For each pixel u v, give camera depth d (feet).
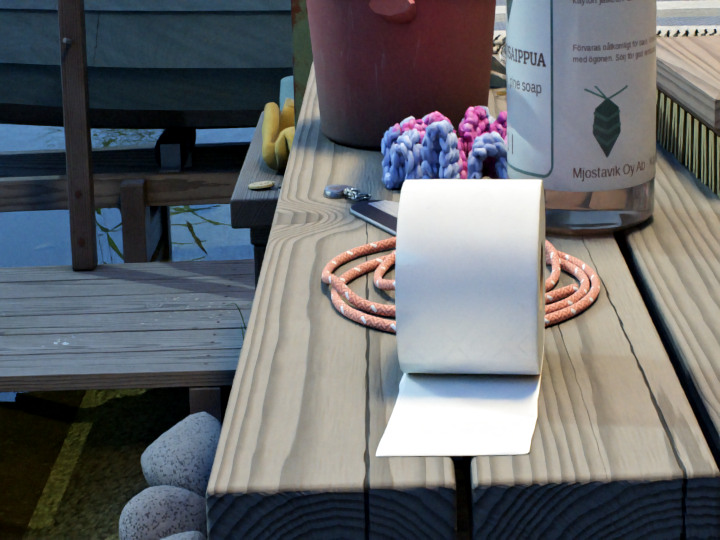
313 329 2.581
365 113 3.686
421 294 2.276
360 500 2.034
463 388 2.317
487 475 2.042
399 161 3.357
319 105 3.827
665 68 3.543
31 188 16.142
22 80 15.223
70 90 13.923
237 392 2.339
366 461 2.096
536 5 2.940
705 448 2.091
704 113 3.262
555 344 2.476
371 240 3.035
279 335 2.561
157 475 10.939
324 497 2.034
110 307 13.265
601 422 2.185
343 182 3.448
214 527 2.044
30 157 17.243
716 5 5.330
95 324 12.878
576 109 2.944
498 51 4.828
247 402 2.301
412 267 2.277
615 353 2.429
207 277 13.937
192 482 10.770
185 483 10.787
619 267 2.824
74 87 13.918
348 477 2.052
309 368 2.419
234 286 13.674
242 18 14.515
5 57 15.030
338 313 2.650
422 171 3.309
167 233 17.556
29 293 13.701
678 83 3.444
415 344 2.300
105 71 15.002
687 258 2.859
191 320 12.886
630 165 2.983
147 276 14.030
